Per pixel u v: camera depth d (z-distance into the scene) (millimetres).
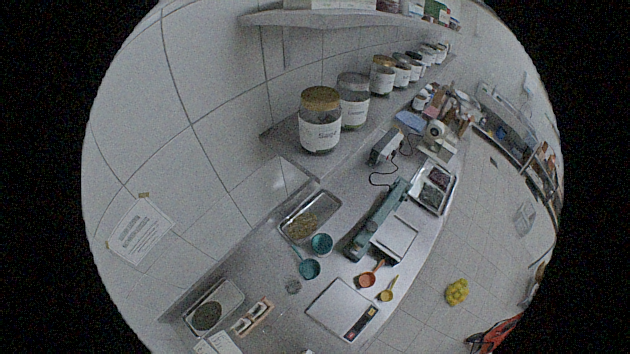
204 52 255
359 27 525
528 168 2110
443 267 1547
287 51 400
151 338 371
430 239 828
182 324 526
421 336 1158
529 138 1753
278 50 383
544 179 2000
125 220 257
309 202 929
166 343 482
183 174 371
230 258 687
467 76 2657
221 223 573
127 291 271
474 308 1215
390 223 788
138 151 245
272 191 720
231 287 682
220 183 487
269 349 537
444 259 1595
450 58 1281
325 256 772
